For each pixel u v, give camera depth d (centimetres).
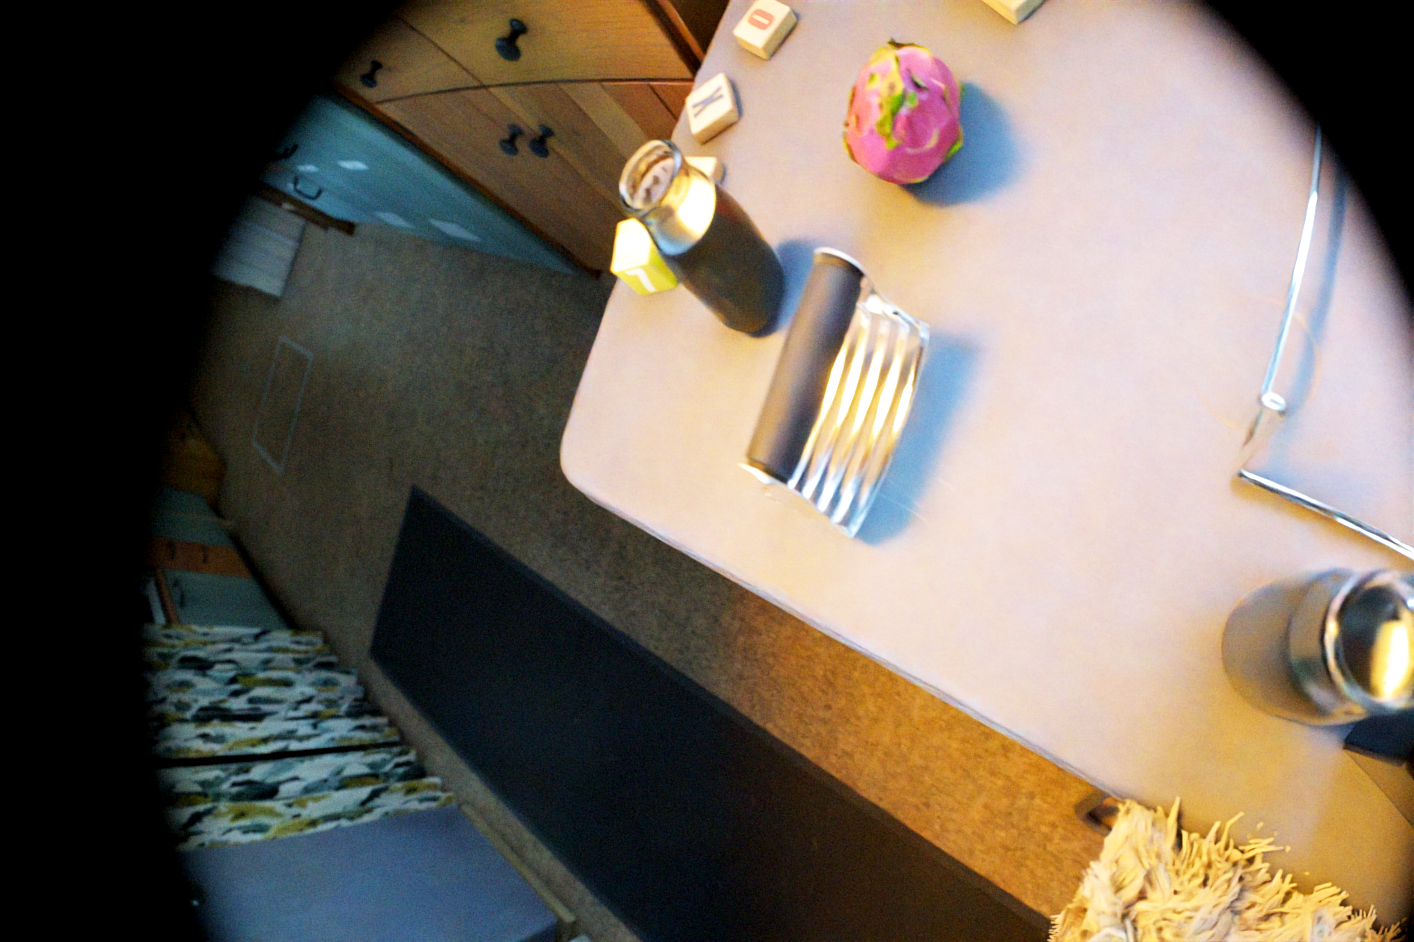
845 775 117.7
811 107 43.9
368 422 201.6
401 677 181.0
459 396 177.9
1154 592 32.5
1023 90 37.0
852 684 118.3
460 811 161.1
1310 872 28.1
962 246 38.3
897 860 111.8
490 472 168.5
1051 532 35.1
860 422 40.4
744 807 126.1
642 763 138.1
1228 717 30.5
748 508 43.9
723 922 126.6
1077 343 35.0
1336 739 28.0
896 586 38.8
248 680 156.3
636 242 45.2
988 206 37.7
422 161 106.9
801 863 119.9
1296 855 28.5
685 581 136.8
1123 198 34.1
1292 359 29.8
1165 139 33.1
